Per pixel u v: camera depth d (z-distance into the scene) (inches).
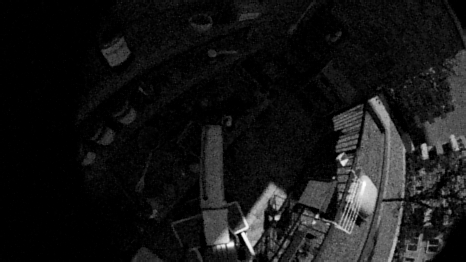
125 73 8.56
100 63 6.68
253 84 46.25
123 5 5.80
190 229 24.56
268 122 86.39
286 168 81.49
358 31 62.55
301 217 74.09
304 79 108.87
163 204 21.55
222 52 27.65
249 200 63.99
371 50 65.39
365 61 72.10
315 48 79.90
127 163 20.59
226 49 28.56
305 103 109.92
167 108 28.37
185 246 21.67
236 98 46.95
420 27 39.00
